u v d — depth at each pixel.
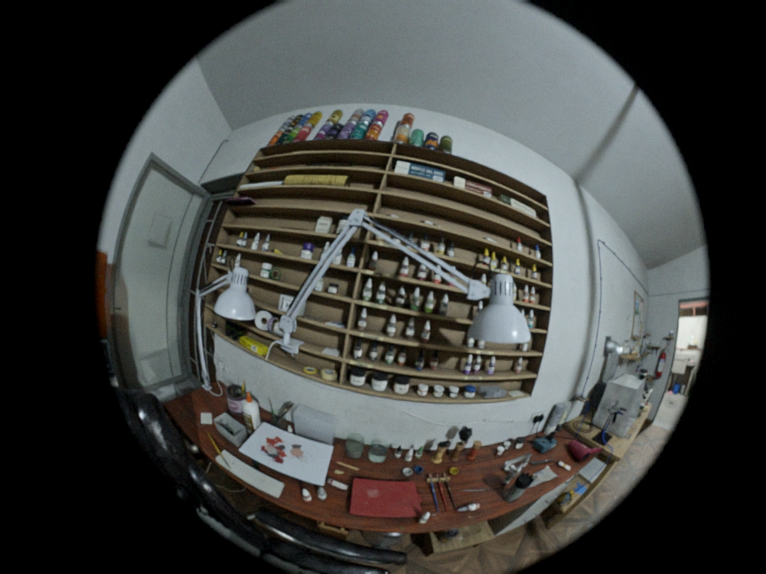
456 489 0.326
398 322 0.623
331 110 0.718
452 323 0.634
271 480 0.198
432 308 0.635
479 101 0.598
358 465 0.424
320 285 0.565
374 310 0.622
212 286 0.469
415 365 0.563
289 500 0.162
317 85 0.547
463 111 0.702
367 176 0.631
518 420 0.613
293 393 0.570
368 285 0.574
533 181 0.745
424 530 0.149
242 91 0.351
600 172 0.572
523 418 0.615
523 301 0.613
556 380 0.644
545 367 0.647
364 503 0.236
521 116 0.582
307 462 0.312
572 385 0.648
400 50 0.351
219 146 0.640
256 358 0.571
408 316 0.627
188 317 0.735
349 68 0.461
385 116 0.654
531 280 0.595
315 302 0.610
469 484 0.344
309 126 0.629
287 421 0.538
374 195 0.609
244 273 0.423
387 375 0.568
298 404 0.566
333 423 0.569
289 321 0.484
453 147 0.723
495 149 0.747
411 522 0.184
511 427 0.607
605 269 0.748
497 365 0.629
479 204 0.671
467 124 0.758
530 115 0.543
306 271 0.618
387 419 0.587
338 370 0.592
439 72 0.472
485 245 0.623
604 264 0.751
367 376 0.597
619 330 0.724
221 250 0.551
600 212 0.810
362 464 0.434
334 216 0.617
